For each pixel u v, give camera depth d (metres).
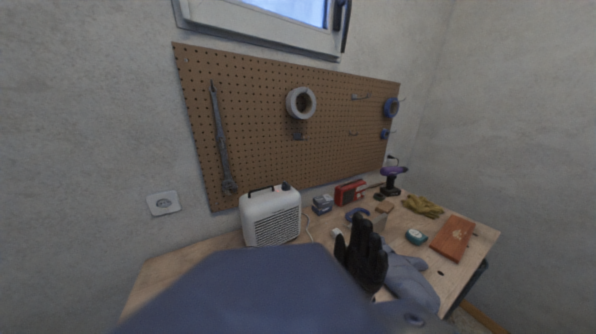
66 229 0.433
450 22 0.981
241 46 0.497
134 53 0.392
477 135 0.956
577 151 0.696
